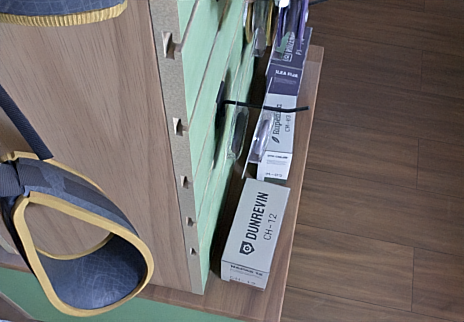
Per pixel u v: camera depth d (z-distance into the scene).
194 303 0.872
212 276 0.895
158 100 0.419
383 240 1.551
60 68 0.410
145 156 0.504
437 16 2.003
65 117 0.473
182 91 0.402
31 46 0.394
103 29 0.360
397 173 1.663
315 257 1.522
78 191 0.406
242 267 0.812
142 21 0.346
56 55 0.397
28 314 1.303
